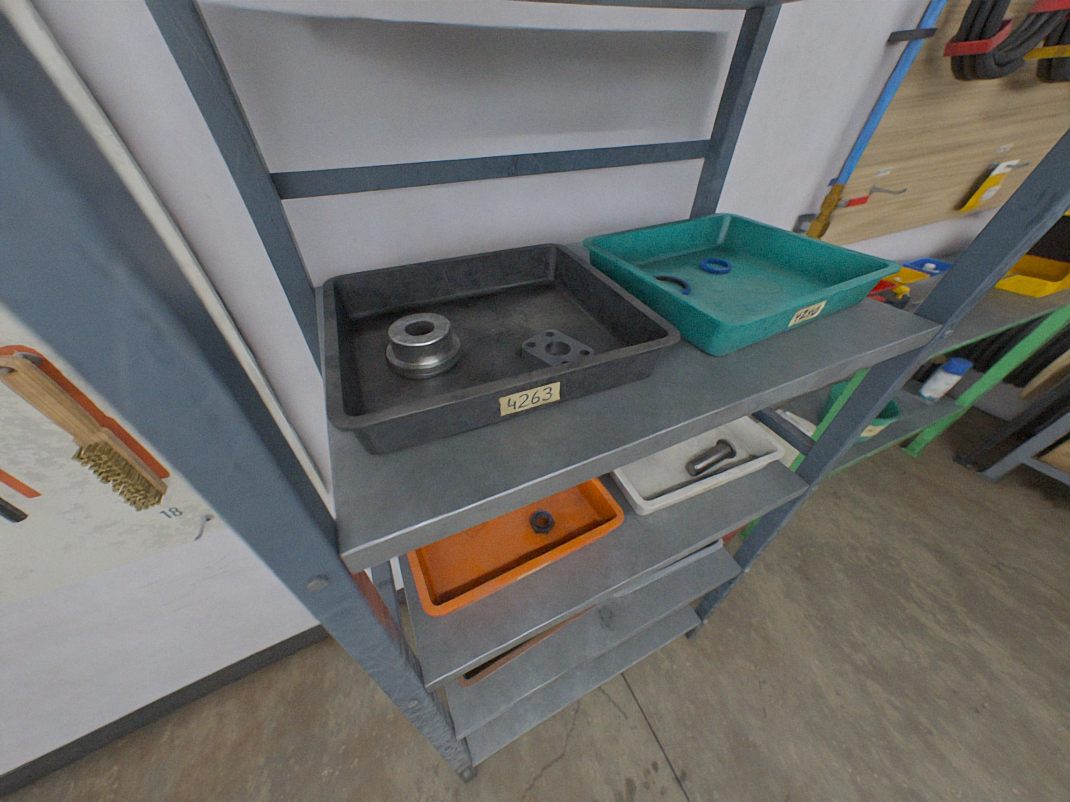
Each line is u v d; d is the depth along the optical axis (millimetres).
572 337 457
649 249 626
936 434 1748
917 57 844
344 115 509
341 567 263
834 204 953
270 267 574
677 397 382
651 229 608
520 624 529
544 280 568
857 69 819
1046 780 1051
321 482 816
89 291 125
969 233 1477
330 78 483
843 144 929
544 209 704
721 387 394
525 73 567
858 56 802
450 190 617
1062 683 1204
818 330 480
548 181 676
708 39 652
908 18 801
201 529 715
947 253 1504
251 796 996
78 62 409
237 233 534
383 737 1066
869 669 1200
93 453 557
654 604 863
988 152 1169
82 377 138
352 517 279
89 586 770
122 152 428
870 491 1684
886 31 796
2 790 1005
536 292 545
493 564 589
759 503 677
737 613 1305
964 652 1246
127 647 906
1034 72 1037
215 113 402
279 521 214
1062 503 1664
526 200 680
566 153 605
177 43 370
